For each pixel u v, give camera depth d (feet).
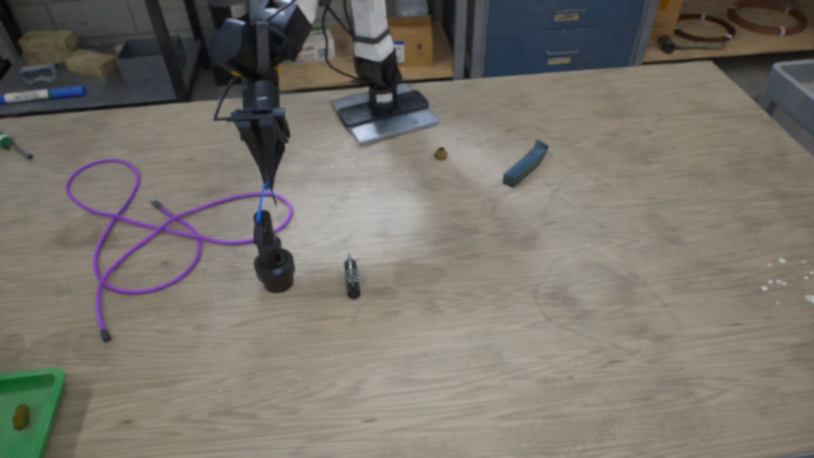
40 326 2.925
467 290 3.043
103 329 2.863
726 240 3.271
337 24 10.345
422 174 3.763
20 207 3.608
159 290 3.086
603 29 8.670
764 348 2.741
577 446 2.413
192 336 2.863
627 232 3.334
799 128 8.689
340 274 3.143
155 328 2.903
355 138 4.055
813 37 9.590
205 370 2.719
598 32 8.694
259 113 2.801
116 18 9.781
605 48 8.894
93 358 2.778
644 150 3.906
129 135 4.166
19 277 3.174
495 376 2.665
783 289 3.002
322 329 2.879
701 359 2.705
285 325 2.901
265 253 2.874
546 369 2.686
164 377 2.695
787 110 4.354
